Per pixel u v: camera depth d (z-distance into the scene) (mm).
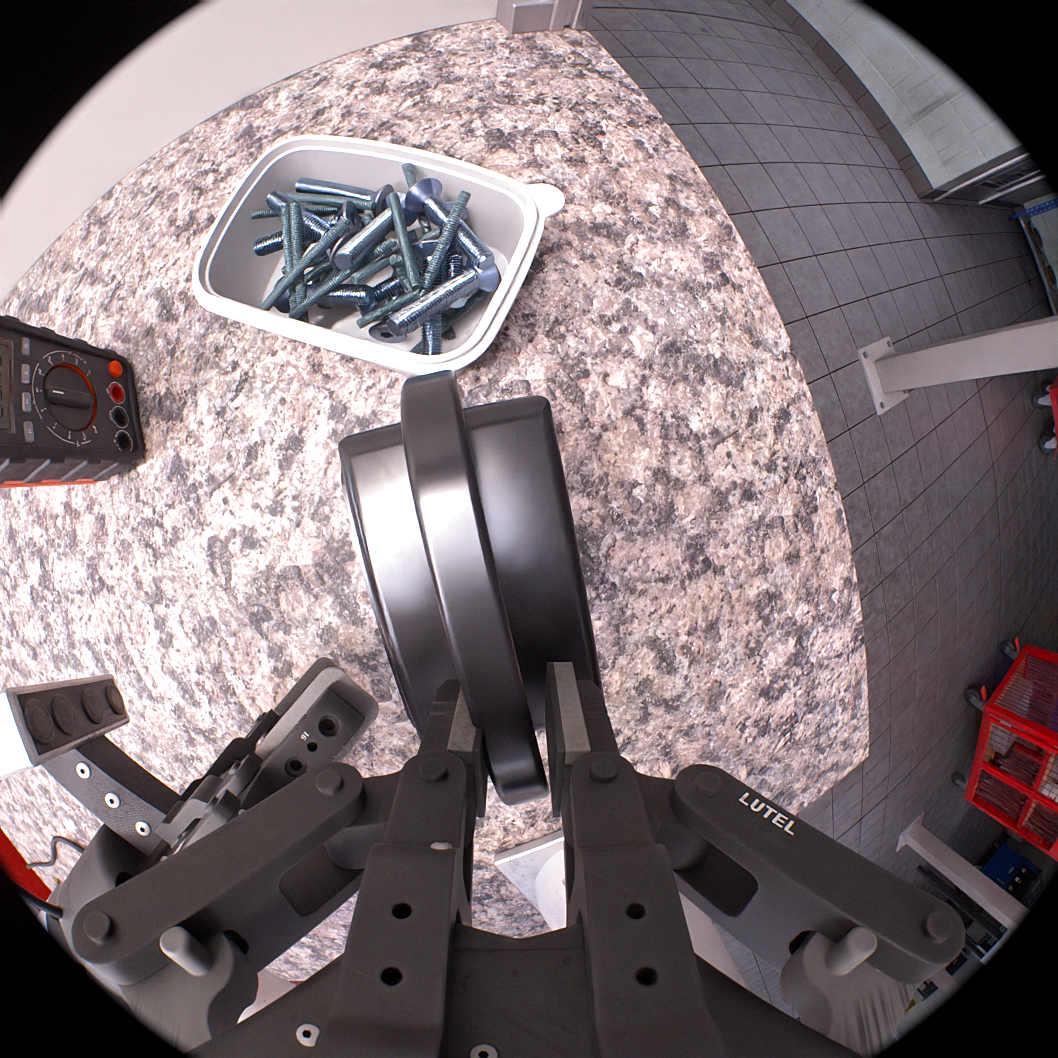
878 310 1058
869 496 1124
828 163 968
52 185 115
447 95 210
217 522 231
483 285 197
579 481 261
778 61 879
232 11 91
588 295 247
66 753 73
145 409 212
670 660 285
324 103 196
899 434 1121
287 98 189
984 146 555
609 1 768
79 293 183
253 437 229
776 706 307
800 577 294
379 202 184
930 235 1070
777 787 324
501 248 230
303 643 249
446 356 176
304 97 192
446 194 189
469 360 183
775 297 998
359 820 58
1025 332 490
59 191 126
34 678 211
